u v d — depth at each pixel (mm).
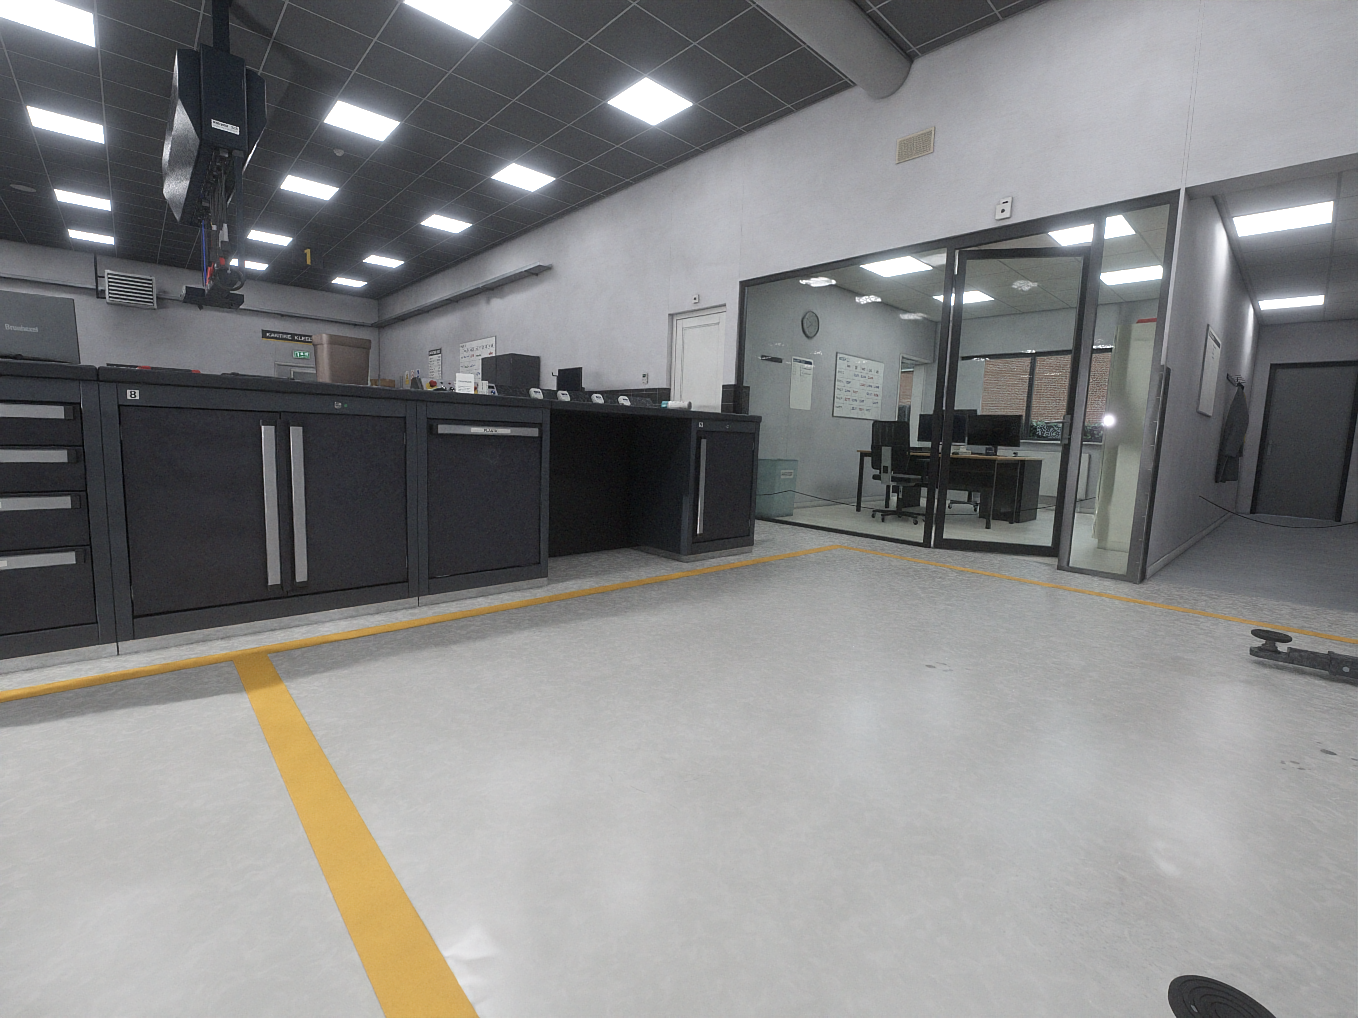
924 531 4836
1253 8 3243
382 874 1102
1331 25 3032
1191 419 4671
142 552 2069
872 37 4296
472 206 8165
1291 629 2892
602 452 4134
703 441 3858
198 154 4393
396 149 6529
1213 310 4908
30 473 1861
